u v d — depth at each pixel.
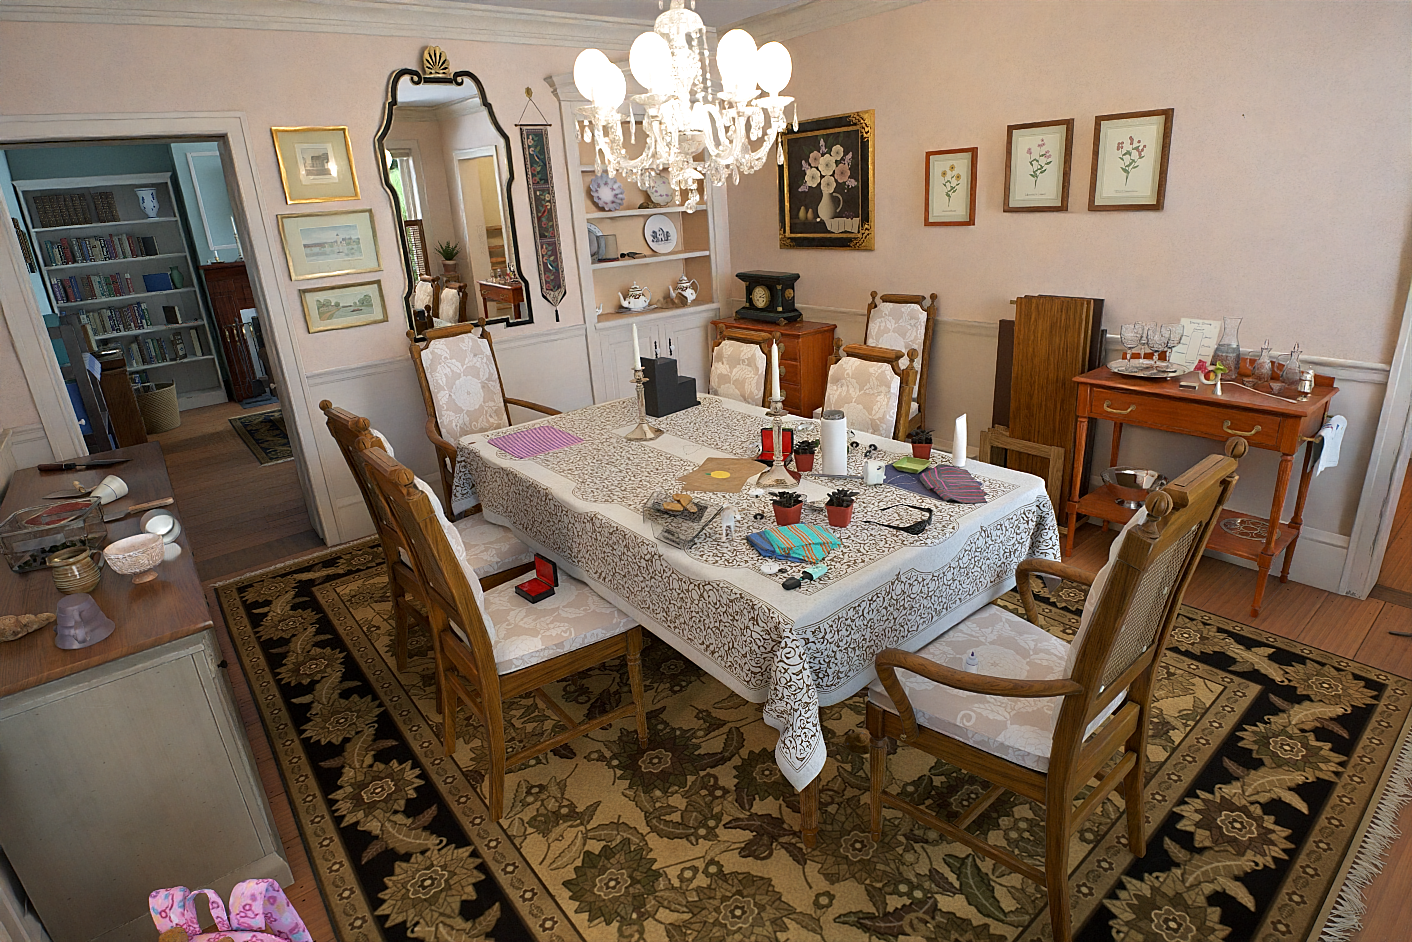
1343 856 1.690
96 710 1.495
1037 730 1.506
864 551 1.723
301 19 3.186
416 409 3.927
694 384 2.987
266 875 1.781
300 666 2.742
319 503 3.707
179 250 6.908
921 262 3.877
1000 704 1.586
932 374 4.006
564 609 2.078
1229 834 1.778
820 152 4.183
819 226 4.333
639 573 1.887
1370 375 2.529
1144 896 1.643
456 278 3.890
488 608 2.115
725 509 1.788
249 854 1.759
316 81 3.297
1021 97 3.247
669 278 5.143
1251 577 2.927
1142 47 2.828
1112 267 3.139
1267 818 1.812
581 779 2.119
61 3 2.671
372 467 1.906
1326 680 2.288
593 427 2.824
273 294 3.374
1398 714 2.114
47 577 1.815
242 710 2.518
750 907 1.695
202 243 6.679
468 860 1.866
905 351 3.888
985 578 1.934
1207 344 2.897
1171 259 2.952
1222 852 1.732
